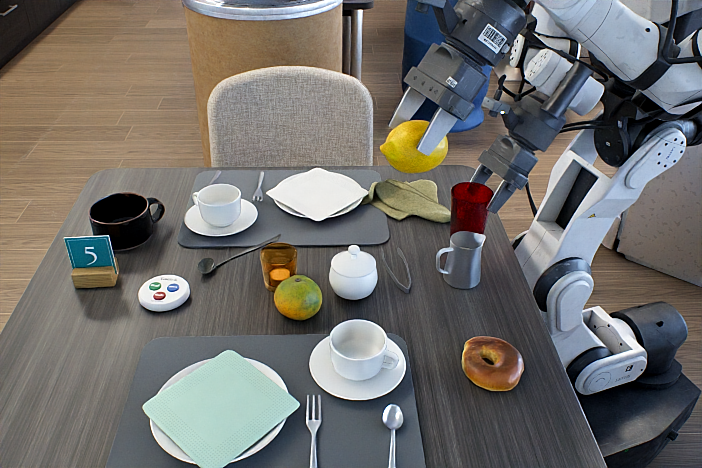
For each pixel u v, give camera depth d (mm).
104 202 1288
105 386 971
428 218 1346
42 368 998
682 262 2346
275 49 2144
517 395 967
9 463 859
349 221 1339
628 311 1728
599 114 1367
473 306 1131
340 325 985
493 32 798
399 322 1095
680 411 1685
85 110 3575
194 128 3408
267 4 2109
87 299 1133
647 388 1745
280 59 2167
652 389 1745
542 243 1408
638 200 2343
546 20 1350
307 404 932
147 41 4536
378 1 5453
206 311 1111
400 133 862
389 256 1248
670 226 2313
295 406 913
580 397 1719
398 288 1169
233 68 2186
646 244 2400
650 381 1742
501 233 1317
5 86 3839
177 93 3787
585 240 1381
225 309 1116
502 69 4149
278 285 1097
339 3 2239
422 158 861
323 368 984
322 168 1530
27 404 941
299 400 948
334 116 1797
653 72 787
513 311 1122
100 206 1283
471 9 799
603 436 1616
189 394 928
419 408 944
